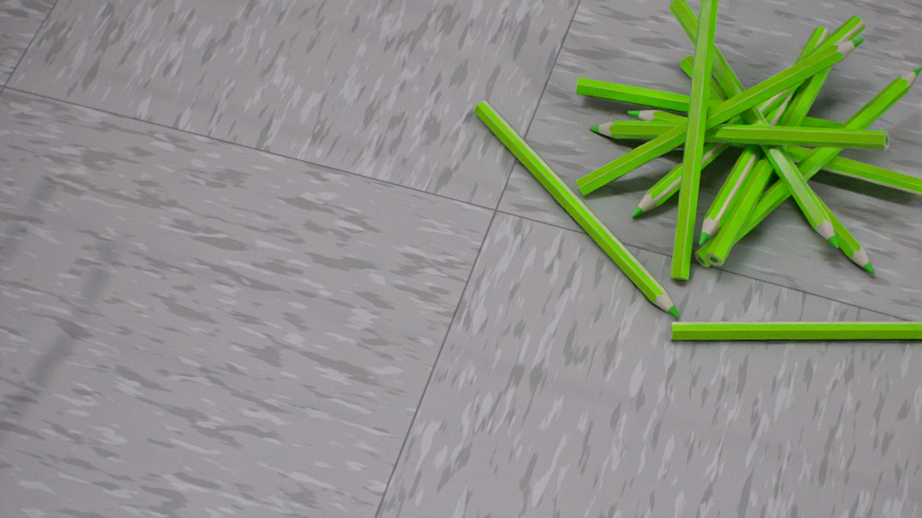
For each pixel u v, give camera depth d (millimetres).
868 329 916
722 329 913
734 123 961
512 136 975
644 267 934
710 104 980
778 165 940
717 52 967
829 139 918
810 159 953
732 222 929
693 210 933
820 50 969
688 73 1009
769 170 948
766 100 963
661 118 974
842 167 962
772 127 936
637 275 929
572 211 952
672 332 912
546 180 961
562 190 956
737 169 945
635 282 931
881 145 905
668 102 982
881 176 959
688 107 981
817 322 917
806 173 951
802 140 925
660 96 982
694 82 937
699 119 935
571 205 952
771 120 965
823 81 983
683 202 933
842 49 927
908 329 917
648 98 982
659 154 951
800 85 984
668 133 949
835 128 976
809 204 929
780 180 952
